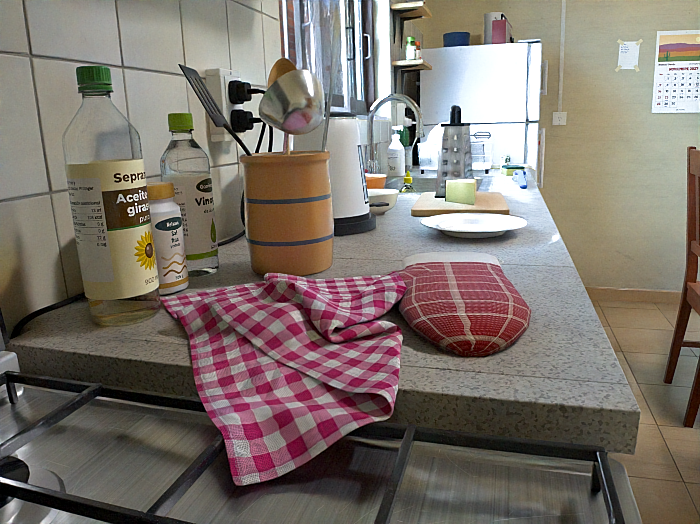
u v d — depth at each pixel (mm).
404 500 321
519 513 305
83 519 309
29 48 556
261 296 524
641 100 2872
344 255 811
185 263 656
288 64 772
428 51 2542
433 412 388
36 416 429
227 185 984
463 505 314
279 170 658
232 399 388
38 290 582
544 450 320
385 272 708
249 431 357
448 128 1264
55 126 595
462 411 382
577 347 450
